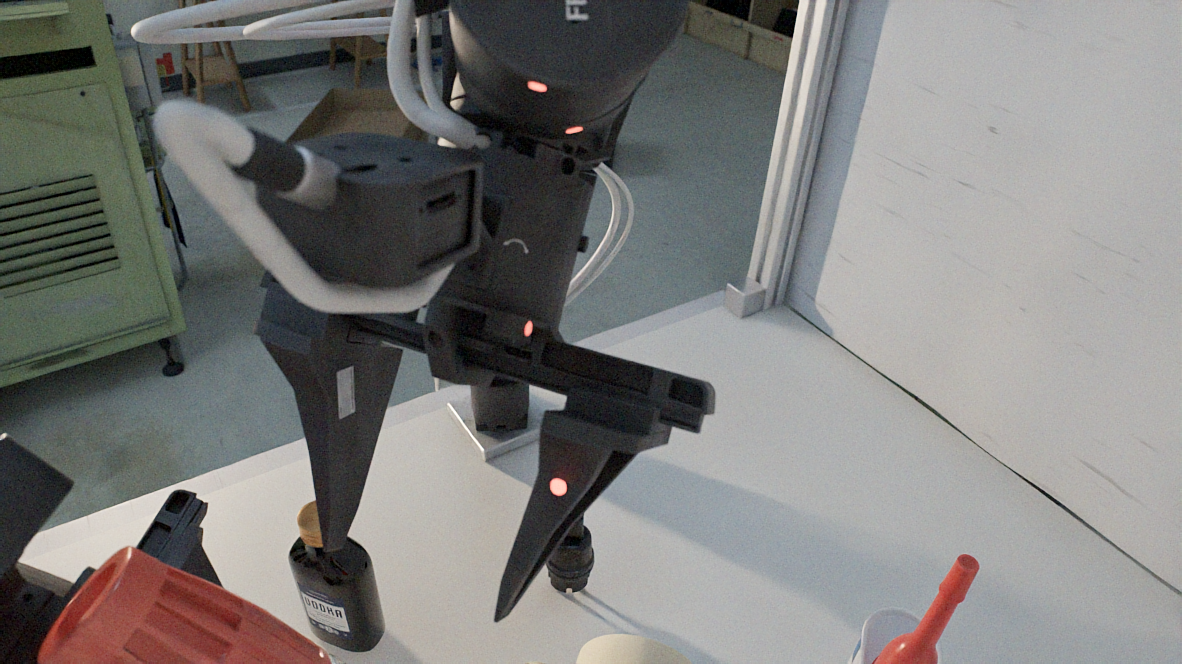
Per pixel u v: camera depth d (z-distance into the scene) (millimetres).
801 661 622
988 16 699
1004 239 762
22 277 1588
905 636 418
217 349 2081
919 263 856
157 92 1680
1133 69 607
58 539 652
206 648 221
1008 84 706
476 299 241
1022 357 777
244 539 673
